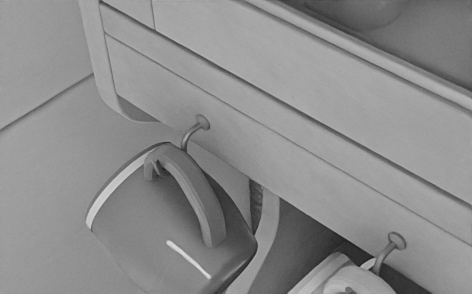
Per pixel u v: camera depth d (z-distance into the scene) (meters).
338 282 0.432
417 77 0.373
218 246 0.512
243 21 0.432
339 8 0.505
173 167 0.491
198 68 0.482
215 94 0.484
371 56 0.386
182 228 0.510
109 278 0.901
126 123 0.814
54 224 0.804
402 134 0.394
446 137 0.376
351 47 0.392
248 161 0.497
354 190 0.441
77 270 0.858
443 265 0.423
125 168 0.524
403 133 0.393
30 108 0.721
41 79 0.715
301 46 0.411
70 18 0.709
